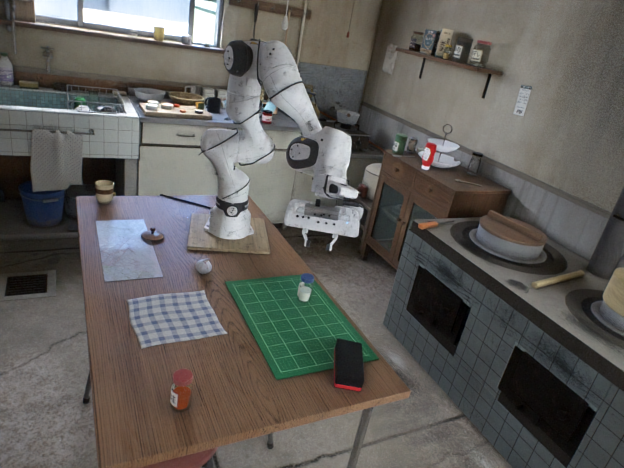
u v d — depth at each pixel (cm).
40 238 288.4
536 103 257.1
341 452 185.5
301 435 189.6
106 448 91.3
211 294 144.1
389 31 369.3
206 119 298.7
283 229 361.0
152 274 148.0
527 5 259.7
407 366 240.1
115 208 185.8
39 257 271.1
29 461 160.1
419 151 314.7
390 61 369.3
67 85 296.6
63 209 320.7
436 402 220.1
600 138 227.1
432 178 268.1
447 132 317.7
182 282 147.3
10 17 277.1
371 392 117.8
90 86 312.9
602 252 214.5
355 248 354.1
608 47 222.2
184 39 320.2
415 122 346.1
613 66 220.5
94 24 302.2
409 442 195.9
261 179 332.0
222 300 142.3
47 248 280.9
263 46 137.2
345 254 342.2
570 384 169.1
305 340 131.1
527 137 263.0
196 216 189.1
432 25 326.5
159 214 187.8
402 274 252.2
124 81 320.0
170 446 94.2
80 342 215.2
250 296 146.0
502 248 219.5
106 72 313.2
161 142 290.9
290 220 126.4
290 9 345.9
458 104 307.9
